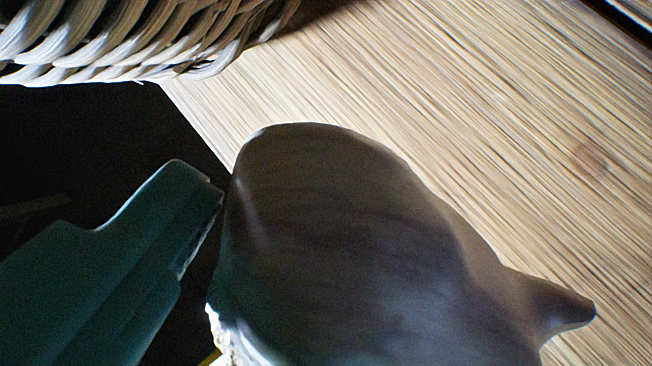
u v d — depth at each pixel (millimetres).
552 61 125
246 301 53
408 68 148
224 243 62
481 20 134
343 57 161
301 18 169
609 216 122
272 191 54
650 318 120
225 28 139
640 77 115
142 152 1442
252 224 53
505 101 133
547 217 131
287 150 59
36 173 1850
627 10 115
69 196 1728
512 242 137
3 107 1940
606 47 118
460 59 139
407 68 148
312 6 165
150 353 1559
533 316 65
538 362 55
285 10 142
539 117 128
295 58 172
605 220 123
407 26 146
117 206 1558
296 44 171
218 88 197
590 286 127
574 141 124
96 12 88
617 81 117
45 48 93
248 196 57
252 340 56
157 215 53
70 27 88
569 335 131
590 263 126
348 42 159
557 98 125
